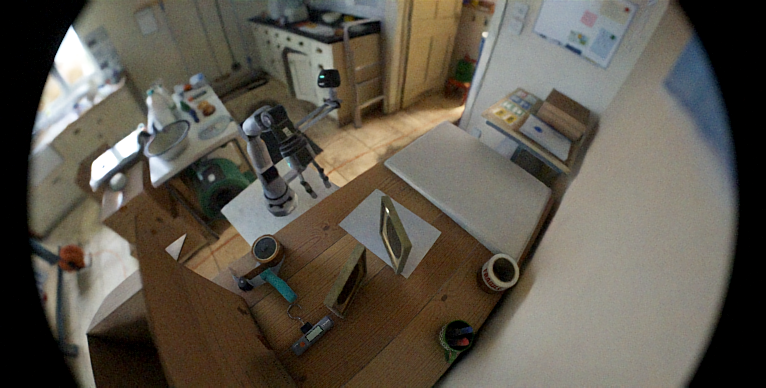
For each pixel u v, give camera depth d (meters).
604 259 0.295
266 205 0.937
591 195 0.538
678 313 0.104
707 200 0.121
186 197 1.486
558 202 0.884
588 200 0.540
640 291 0.172
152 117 1.271
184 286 0.330
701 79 0.055
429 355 0.552
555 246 0.578
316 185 1.069
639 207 0.268
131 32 1.431
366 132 2.289
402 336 0.582
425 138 1.019
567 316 0.292
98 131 1.436
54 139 1.010
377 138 2.240
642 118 0.408
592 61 0.850
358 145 2.168
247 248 1.504
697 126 0.055
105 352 0.252
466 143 1.017
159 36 1.726
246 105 2.595
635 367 0.115
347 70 1.888
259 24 2.288
